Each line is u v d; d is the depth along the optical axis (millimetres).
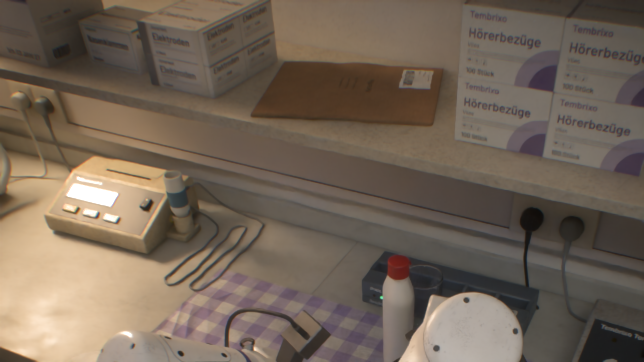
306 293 1361
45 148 1751
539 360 1219
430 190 1271
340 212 1483
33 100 1571
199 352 705
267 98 1072
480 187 1221
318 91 1088
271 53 1173
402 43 1176
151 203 1463
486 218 1258
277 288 1374
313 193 1481
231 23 1061
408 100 1063
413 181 1275
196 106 1063
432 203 1288
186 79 1084
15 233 1528
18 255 1466
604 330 1152
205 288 1375
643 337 1134
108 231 1451
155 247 1468
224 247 1482
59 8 1156
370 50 1209
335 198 1463
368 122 1016
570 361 1138
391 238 1447
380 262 1339
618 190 870
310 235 1513
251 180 1535
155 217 1447
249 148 1395
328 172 1347
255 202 1552
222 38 1053
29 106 1587
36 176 1703
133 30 1113
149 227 1437
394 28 1165
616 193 865
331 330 1280
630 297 1287
